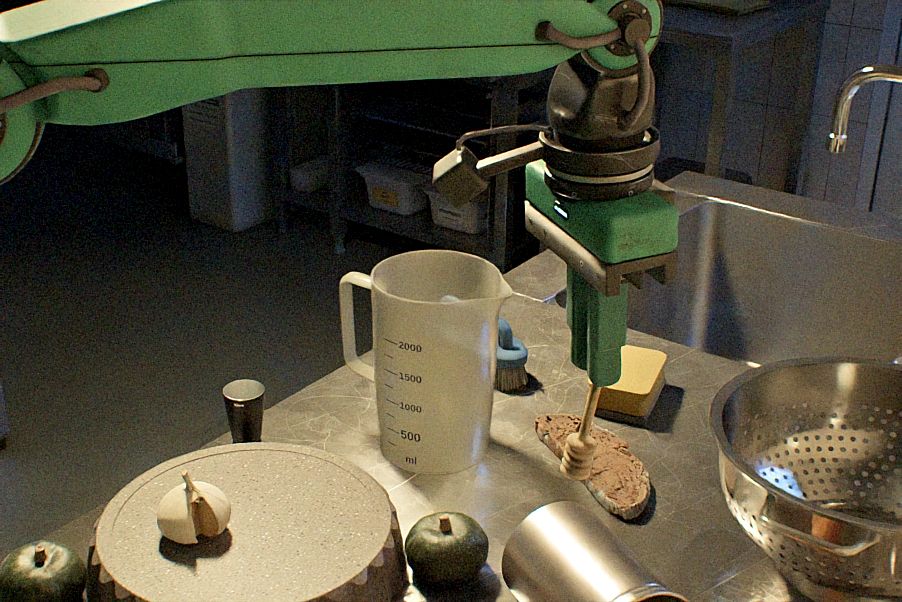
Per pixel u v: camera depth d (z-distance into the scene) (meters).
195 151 4.009
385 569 1.020
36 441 2.842
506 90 3.284
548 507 1.003
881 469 1.157
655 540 1.121
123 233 4.017
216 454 1.153
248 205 4.038
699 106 3.787
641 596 0.892
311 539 1.035
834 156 3.581
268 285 3.658
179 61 0.559
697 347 2.053
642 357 1.361
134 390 3.067
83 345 3.286
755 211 1.916
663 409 1.340
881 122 3.465
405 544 1.064
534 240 3.599
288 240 3.983
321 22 0.582
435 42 0.608
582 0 0.633
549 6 0.625
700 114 3.794
